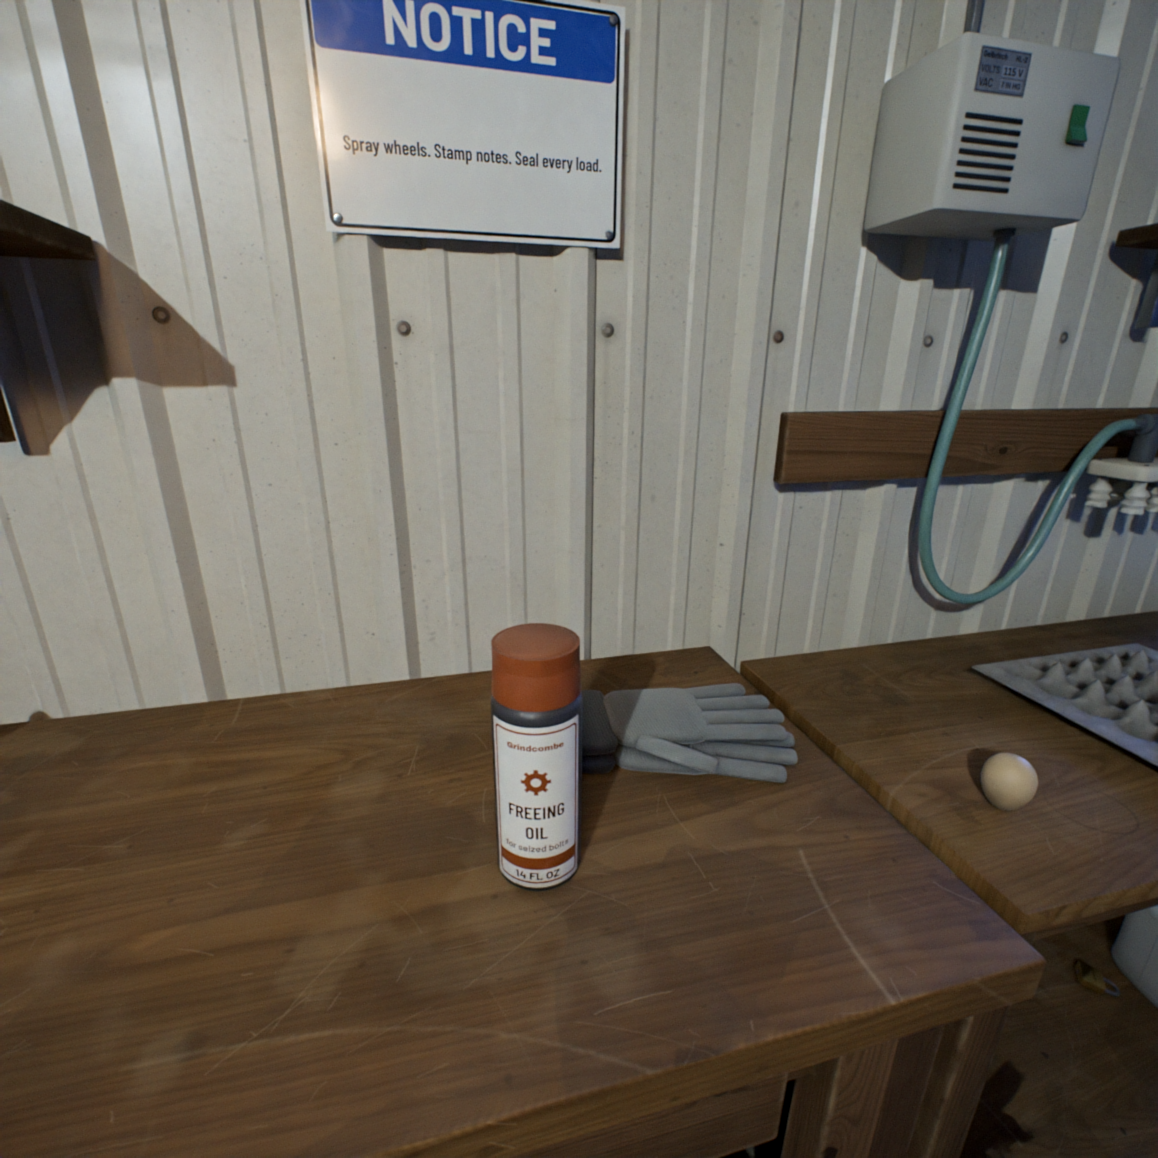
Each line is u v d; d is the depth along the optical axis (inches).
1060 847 20.74
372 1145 11.71
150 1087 12.64
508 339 26.48
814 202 27.96
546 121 23.60
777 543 33.26
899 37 26.52
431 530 28.45
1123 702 28.75
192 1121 12.07
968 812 22.38
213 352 23.93
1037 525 37.58
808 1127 17.87
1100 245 32.47
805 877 17.99
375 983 14.81
